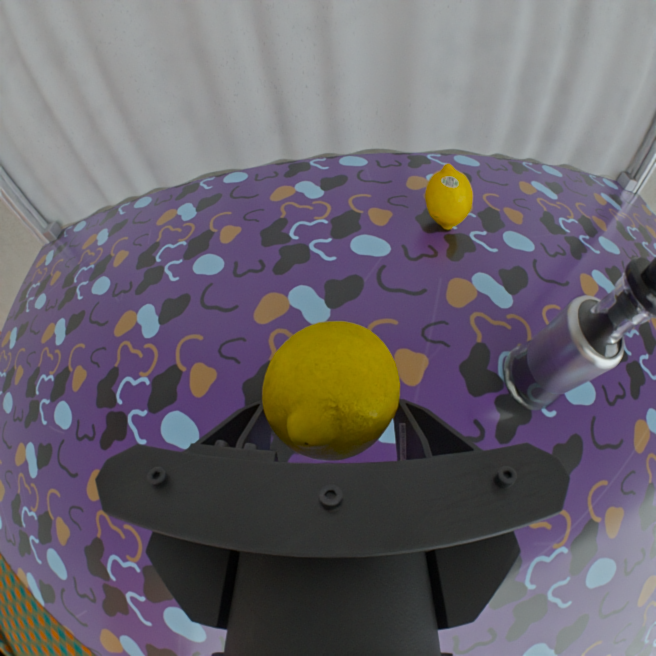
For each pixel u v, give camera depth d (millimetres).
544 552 163
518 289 306
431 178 315
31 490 211
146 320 332
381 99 393
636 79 201
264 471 54
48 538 179
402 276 328
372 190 415
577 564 144
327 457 97
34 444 247
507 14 211
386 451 237
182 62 292
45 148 327
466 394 254
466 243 347
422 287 319
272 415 99
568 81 282
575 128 368
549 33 214
